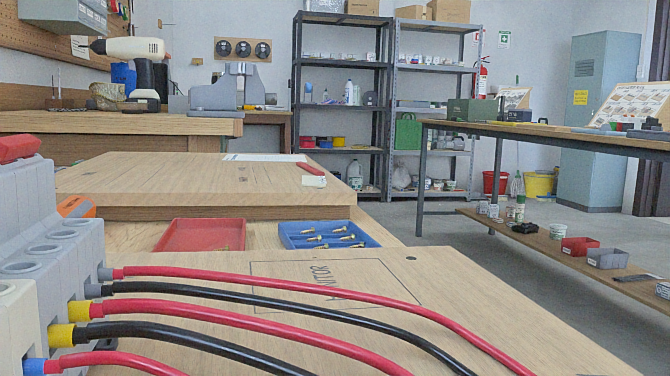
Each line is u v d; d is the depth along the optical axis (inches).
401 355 7.88
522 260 121.43
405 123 188.25
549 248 103.67
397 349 8.07
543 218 171.36
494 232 145.76
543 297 97.12
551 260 122.11
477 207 136.61
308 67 193.29
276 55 190.06
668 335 80.84
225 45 182.18
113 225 20.67
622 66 176.68
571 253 98.05
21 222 6.30
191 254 12.70
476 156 214.17
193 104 44.31
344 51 195.10
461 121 116.44
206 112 42.97
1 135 39.47
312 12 173.29
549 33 211.71
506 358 7.56
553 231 111.15
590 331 82.04
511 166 218.46
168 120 40.75
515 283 104.79
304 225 20.30
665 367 70.17
